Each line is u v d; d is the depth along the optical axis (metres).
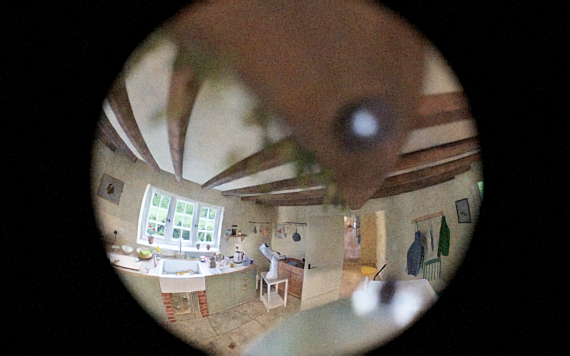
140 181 0.640
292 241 2.293
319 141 0.138
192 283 0.568
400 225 1.086
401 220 1.106
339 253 1.505
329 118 0.100
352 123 0.079
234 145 0.527
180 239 0.985
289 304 1.079
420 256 0.567
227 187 1.523
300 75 0.062
